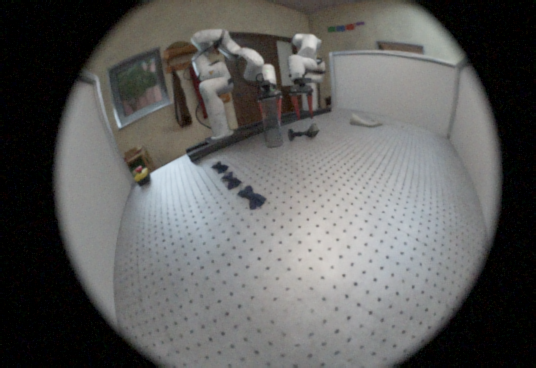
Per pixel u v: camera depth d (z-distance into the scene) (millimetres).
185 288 173
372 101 1060
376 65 831
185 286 176
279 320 136
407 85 718
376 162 427
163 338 80
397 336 66
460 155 372
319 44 650
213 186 424
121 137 1081
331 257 210
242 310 150
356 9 1153
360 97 1134
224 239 265
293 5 1470
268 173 447
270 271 205
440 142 533
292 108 2597
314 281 181
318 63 810
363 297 141
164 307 132
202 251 241
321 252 222
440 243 151
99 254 135
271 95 580
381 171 382
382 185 332
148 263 203
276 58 2060
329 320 125
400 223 227
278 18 1614
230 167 511
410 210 244
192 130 1764
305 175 415
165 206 364
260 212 318
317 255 218
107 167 320
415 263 150
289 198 345
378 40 1354
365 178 367
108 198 278
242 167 499
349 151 509
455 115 452
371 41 1460
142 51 779
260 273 203
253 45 1699
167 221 312
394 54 638
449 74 350
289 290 183
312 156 505
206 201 368
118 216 305
